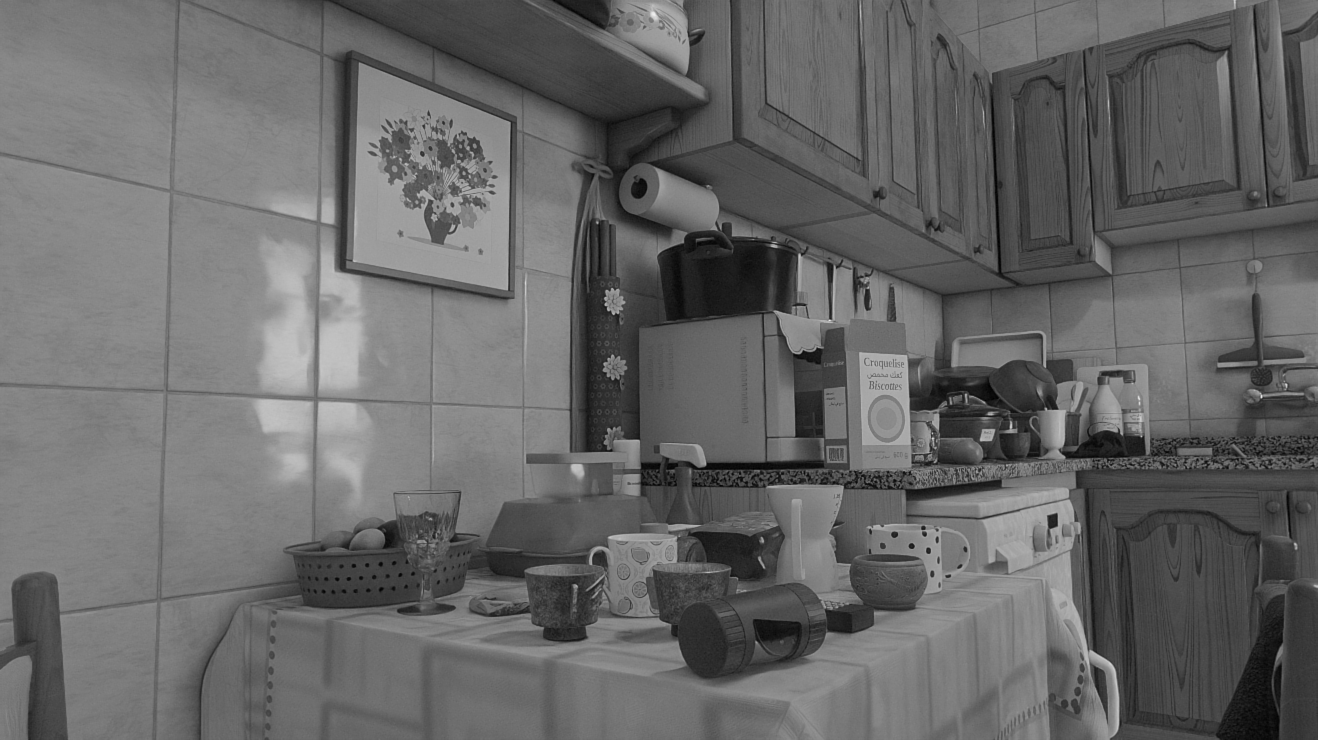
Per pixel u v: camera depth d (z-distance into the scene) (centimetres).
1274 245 274.7
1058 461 214.4
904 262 276.4
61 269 99.3
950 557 137.6
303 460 121.6
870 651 80.1
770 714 64.9
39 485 96.4
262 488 116.6
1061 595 156.8
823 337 160.4
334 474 125.3
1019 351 309.9
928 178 246.0
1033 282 313.0
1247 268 278.3
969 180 275.5
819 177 189.9
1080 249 278.5
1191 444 283.1
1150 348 293.7
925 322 320.8
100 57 103.9
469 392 146.1
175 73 110.9
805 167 184.7
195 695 108.2
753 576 122.4
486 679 83.0
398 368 135.1
